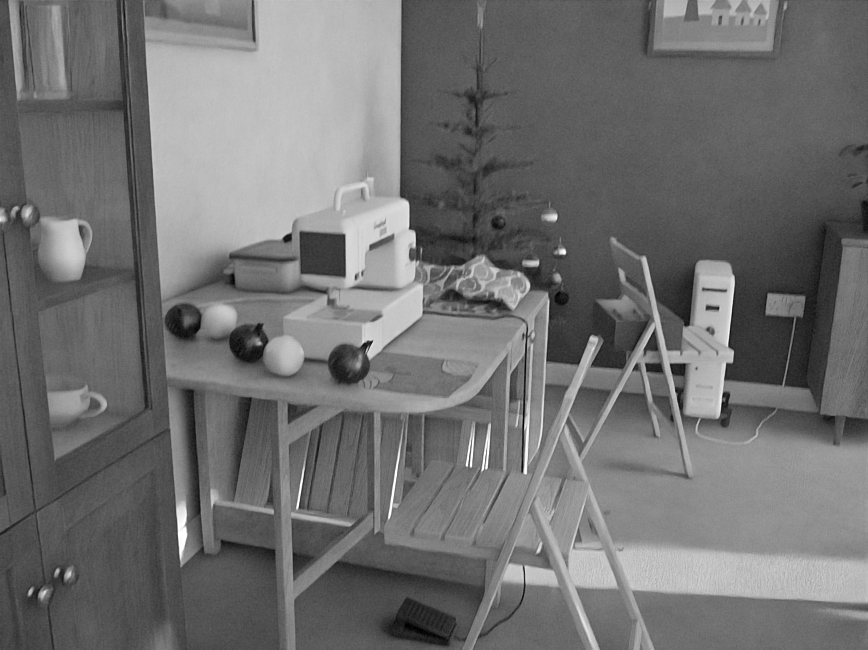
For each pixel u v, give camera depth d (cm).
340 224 162.1
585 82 355.4
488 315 207.8
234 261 227.7
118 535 147.2
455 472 193.1
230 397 248.0
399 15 368.4
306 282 166.7
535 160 333.4
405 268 191.6
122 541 148.5
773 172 342.9
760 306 357.2
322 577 232.2
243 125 250.2
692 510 272.8
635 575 235.3
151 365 152.2
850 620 215.1
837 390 313.6
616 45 348.2
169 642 165.9
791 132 337.3
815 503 278.2
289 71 274.9
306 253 164.8
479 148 326.5
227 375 161.8
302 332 169.1
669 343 286.3
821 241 344.0
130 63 138.5
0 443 118.7
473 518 172.2
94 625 142.9
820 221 342.2
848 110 329.3
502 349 180.6
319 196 306.3
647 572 236.8
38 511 127.3
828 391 314.6
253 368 166.0
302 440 245.8
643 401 370.0
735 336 363.2
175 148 218.3
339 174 321.8
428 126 379.2
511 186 375.2
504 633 209.1
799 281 350.2
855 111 328.7
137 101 141.3
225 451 248.0
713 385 327.2
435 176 384.0
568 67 355.8
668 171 354.6
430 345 182.7
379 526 222.9
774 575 235.7
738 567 239.7
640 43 345.4
